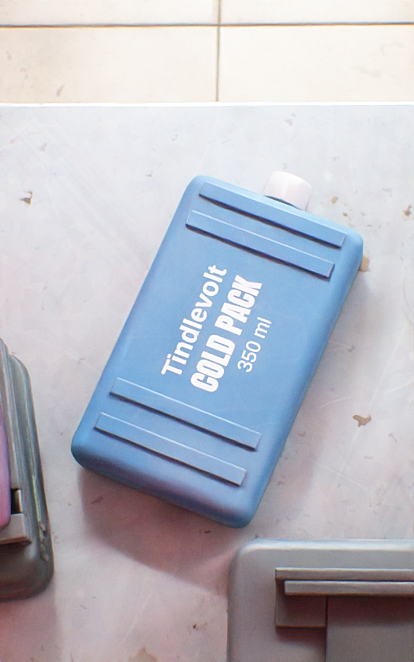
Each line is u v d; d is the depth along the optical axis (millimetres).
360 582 715
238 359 776
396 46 1827
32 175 840
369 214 824
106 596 780
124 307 818
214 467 761
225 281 787
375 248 819
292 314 780
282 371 773
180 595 778
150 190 834
